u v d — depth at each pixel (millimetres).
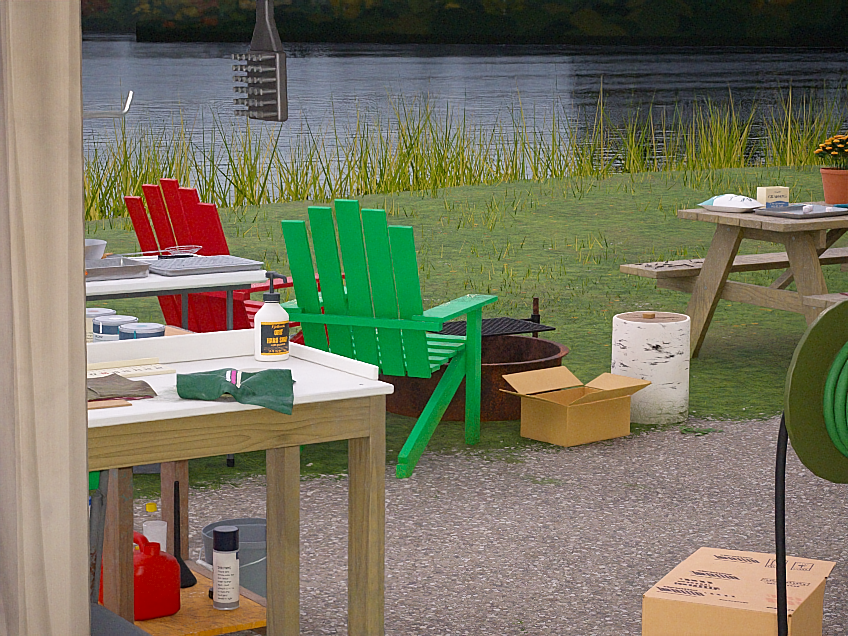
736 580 4952
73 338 2328
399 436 8025
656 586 4892
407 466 7302
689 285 9943
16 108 2253
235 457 7622
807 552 6352
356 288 7409
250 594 5140
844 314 3343
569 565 6174
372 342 7499
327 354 4418
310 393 4115
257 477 7298
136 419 3900
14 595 2348
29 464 2318
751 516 6800
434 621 5594
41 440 2322
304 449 7771
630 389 7943
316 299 7476
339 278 7407
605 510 6862
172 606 4938
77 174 2303
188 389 4022
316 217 7311
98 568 4512
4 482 2348
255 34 2018
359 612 4315
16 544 2331
